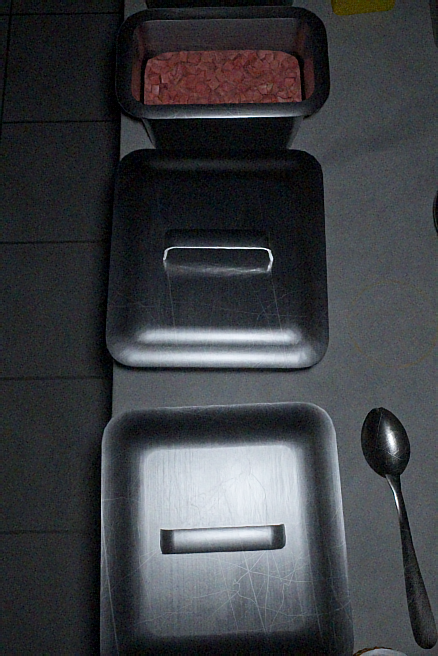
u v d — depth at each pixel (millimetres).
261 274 465
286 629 400
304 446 431
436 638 491
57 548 1366
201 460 429
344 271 577
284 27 541
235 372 552
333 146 612
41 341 1492
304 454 430
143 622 402
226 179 487
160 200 482
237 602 405
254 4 591
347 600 408
